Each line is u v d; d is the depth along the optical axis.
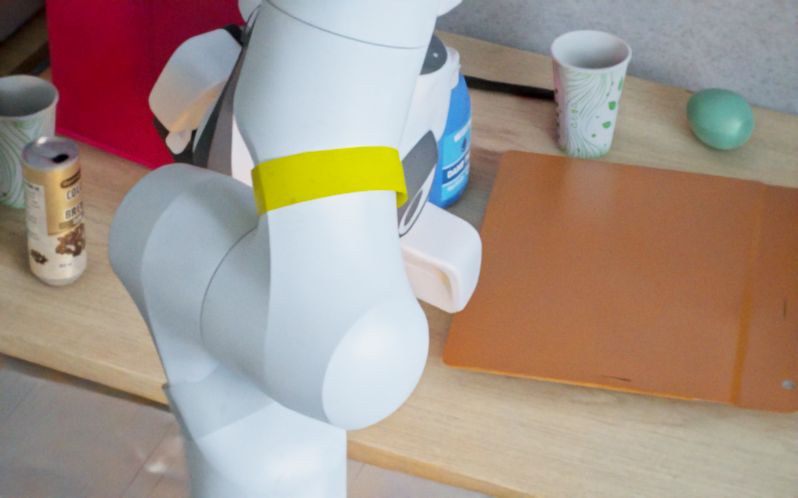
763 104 2.493
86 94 2.341
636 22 2.507
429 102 1.863
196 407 1.598
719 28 2.468
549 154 2.378
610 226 2.225
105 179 2.328
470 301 2.123
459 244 2.012
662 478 1.970
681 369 2.047
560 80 2.329
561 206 2.251
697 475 1.974
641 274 2.162
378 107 1.491
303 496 1.614
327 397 1.488
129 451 1.958
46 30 2.628
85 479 1.927
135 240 1.580
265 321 1.500
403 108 1.512
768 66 2.467
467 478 1.974
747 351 2.074
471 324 2.095
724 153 2.385
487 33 2.595
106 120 2.347
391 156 1.512
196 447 1.612
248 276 1.513
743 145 2.398
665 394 2.020
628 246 2.199
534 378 2.053
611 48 2.362
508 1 2.561
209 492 1.623
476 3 2.580
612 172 2.302
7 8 2.579
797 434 2.020
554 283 2.148
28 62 2.586
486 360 2.053
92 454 1.953
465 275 2.016
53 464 1.942
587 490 1.956
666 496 1.951
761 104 2.494
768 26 2.442
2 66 2.562
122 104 2.323
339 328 1.479
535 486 1.959
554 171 2.301
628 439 2.011
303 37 1.472
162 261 1.561
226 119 1.833
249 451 1.600
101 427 1.983
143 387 2.081
